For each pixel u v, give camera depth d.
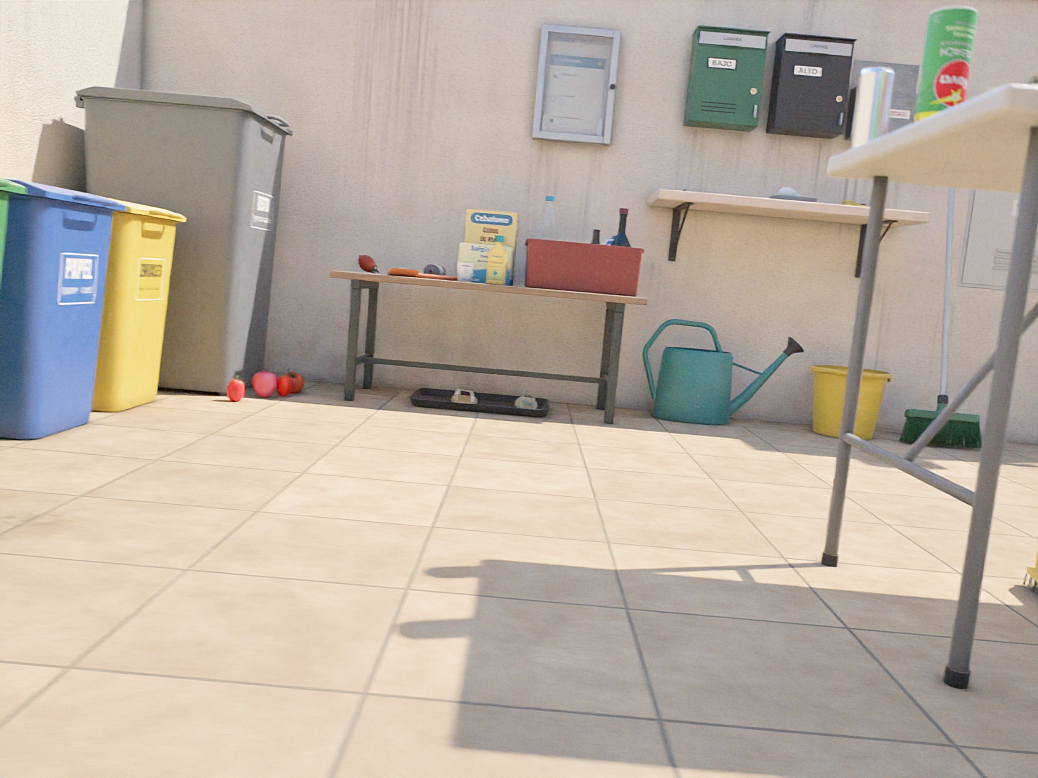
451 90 3.346
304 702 0.930
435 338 3.462
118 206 2.233
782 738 0.943
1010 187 1.509
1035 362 3.446
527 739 0.895
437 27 3.319
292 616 1.153
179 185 2.789
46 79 2.720
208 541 1.424
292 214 3.410
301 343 3.470
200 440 2.188
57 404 2.098
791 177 3.371
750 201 3.090
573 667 1.073
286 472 1.935
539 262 3.013
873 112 1.491
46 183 2.771
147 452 2.009
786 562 1.590
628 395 3.480
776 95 3.243
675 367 3.229
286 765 0.811
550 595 1.315
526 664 1.070
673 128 3.354
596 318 3.445
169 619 1.110
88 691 0.914
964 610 1.103
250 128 2.794
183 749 0.822
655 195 3.162
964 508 2.180
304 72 3.345
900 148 1.259
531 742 0.890
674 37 3.314
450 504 1.787
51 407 2.072
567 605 1.280
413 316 3.452
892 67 3.315
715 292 3.427
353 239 3.419
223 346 2.868
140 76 3.344
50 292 1.997
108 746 0.816
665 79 3.333
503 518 1.717
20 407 2.001
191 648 1.034
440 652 1.083
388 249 3.422
